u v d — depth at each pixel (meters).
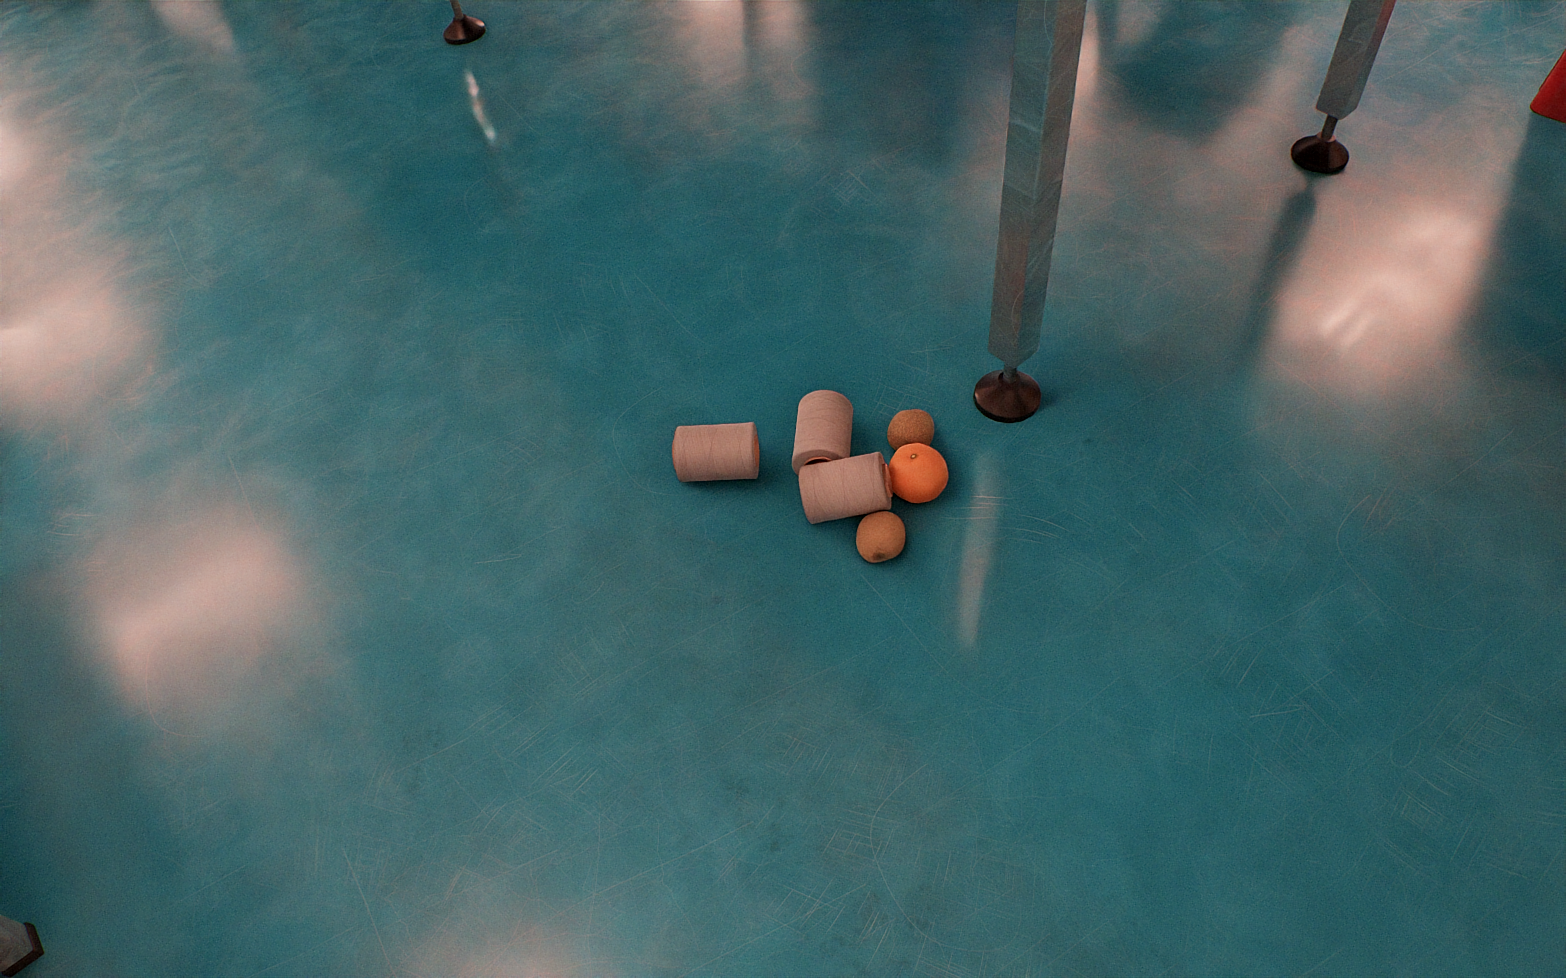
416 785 0.910
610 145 1.466
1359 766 0.834
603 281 1.289
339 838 0.887
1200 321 1.150
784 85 1.515
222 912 0.856
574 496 1.088
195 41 1.816
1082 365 1.127
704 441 1.037
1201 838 0.814
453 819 0.888
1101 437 1.066
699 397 1.154
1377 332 1.115
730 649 0.962
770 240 1.304
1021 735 0.883
